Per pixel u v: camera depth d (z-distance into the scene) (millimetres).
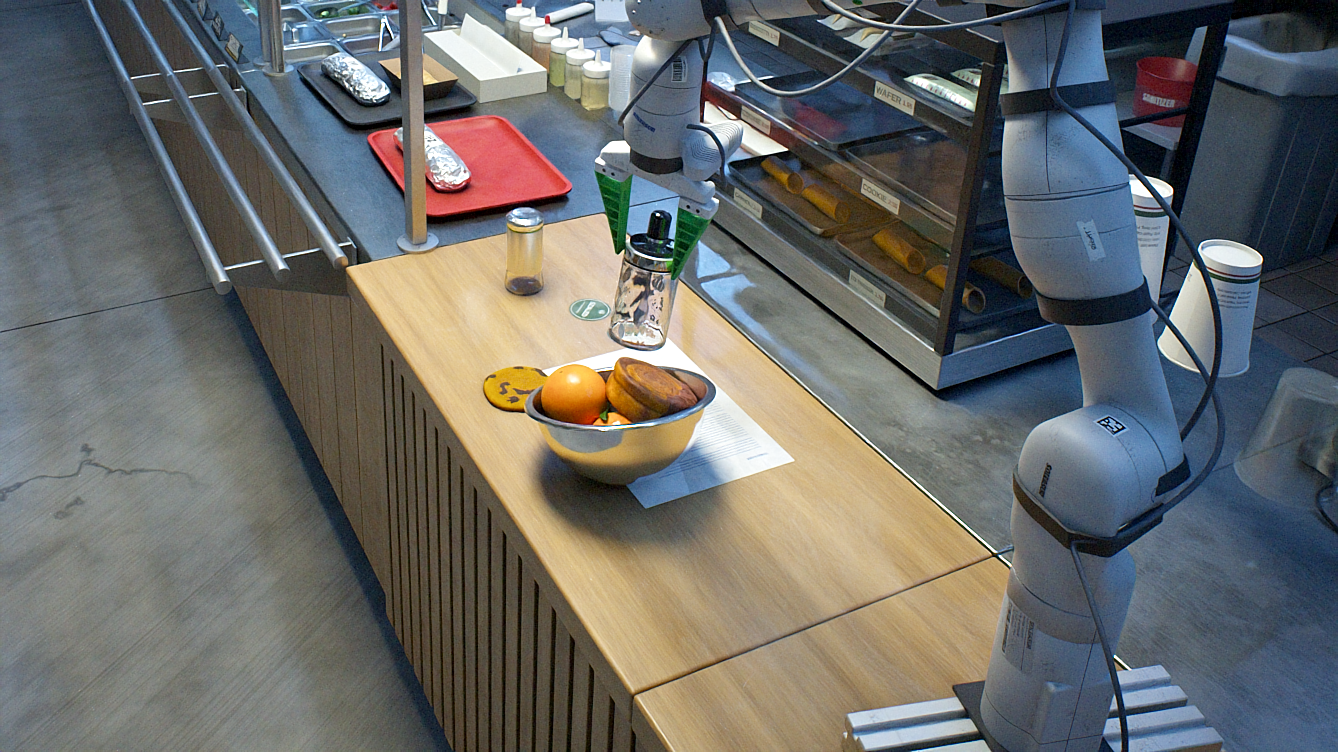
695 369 1679
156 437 2868
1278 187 3436
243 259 3020
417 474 1893
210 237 3447
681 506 1428
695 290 1871
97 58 5181
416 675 2109
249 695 2200
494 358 1701
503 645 1655
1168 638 1252
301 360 2576
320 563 2500
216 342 3231
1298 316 3389
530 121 2464
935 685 1196
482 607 1704
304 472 2757
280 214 2525
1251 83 3311
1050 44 982
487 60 2640
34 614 2371
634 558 1350
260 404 2986
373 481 2176
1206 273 896
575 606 1287
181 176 3783
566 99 2572
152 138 2330
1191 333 1321
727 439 1541
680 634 1252
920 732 1099
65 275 3541
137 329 3285
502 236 2023
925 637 1251
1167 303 1846
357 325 2096
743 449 1523
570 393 1445
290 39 3168
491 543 1622
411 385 1698
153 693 2203
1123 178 946
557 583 1318
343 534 2577
